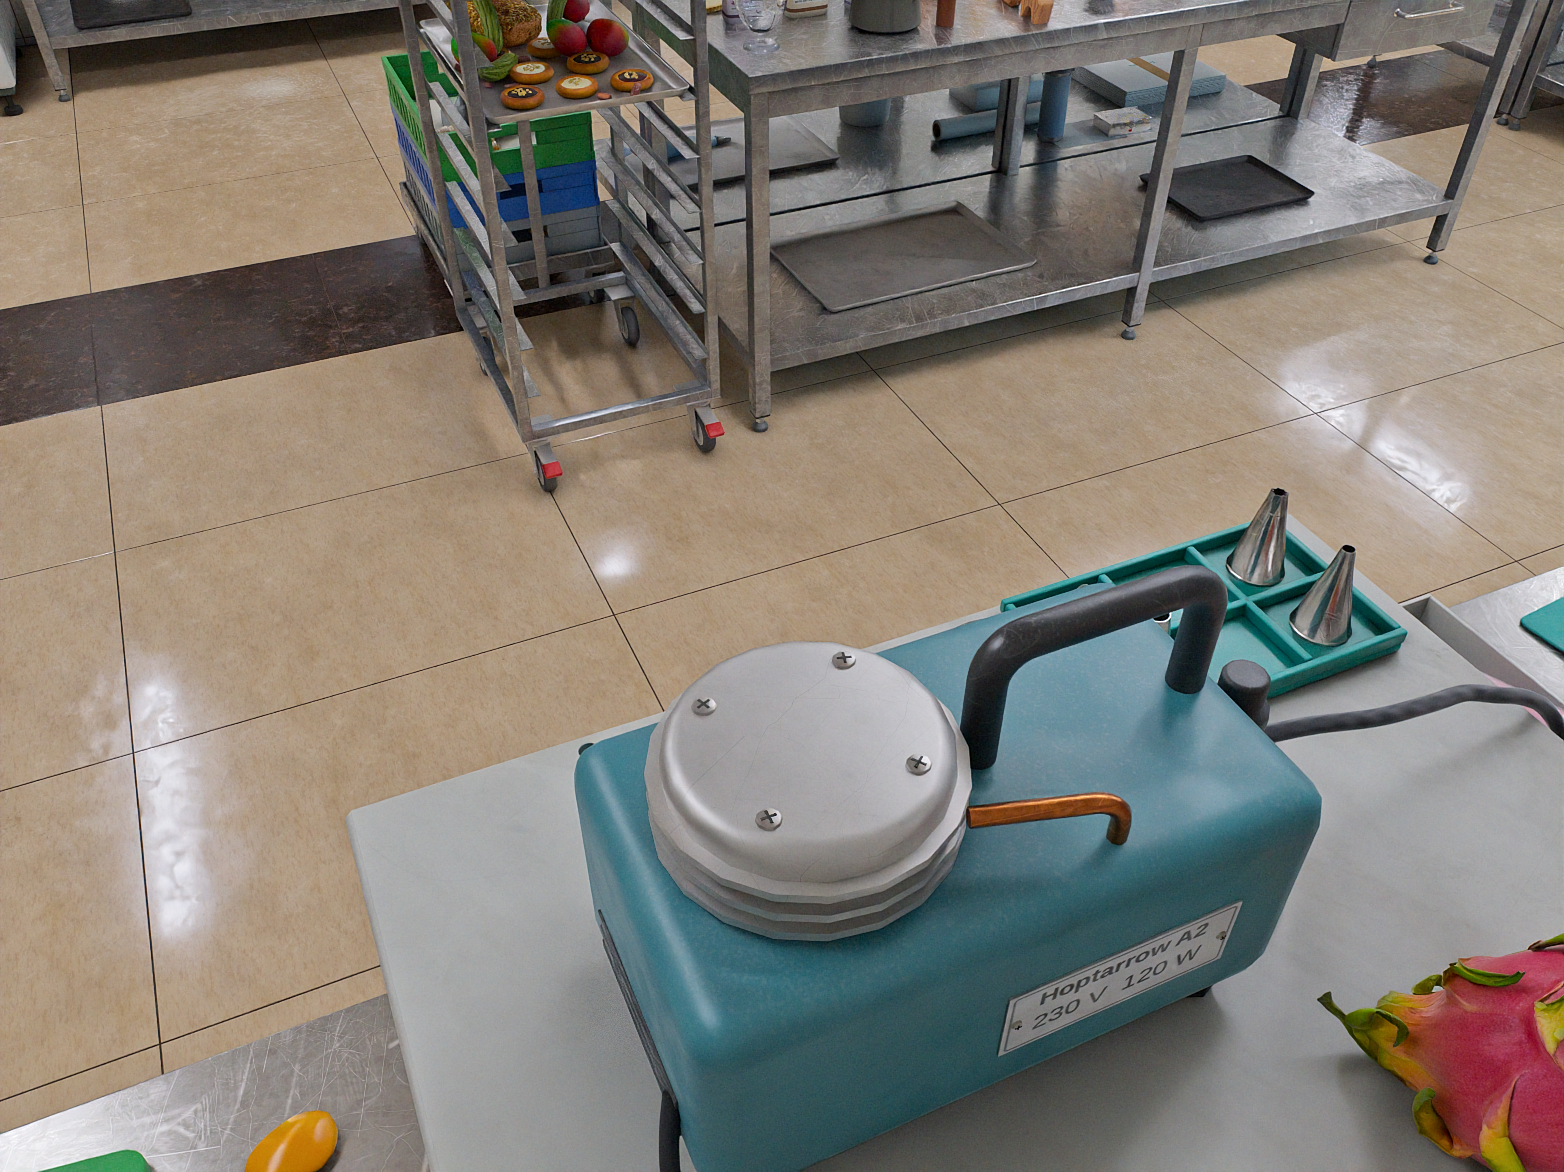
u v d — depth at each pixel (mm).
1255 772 374
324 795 2242
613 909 374
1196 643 384
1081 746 381
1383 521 2847
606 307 3544
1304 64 3989
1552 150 4409
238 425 3099
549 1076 410
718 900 324
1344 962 443
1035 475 2968
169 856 2142
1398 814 492
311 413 3140
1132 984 382
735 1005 316
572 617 2592
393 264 3725
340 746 2328
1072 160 3824
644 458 3008
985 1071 378
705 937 330
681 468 2979
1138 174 3752
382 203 4030
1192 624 380
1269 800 367
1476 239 3895
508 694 2429
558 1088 407
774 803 322
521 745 2333
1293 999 432
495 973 438
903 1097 365
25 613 2590
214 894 2086
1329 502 2898
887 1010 328
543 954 443
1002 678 350
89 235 3850
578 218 3339
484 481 2936
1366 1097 406
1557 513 2873
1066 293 3233
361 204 4024
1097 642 414
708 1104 328
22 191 4078
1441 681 546
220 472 2955
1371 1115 402
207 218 3942
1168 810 363
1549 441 3086
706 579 2683
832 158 3774
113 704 2402
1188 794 367
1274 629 553
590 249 3392
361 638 2542
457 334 3429
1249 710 416
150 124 4495
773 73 2539
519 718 2383
